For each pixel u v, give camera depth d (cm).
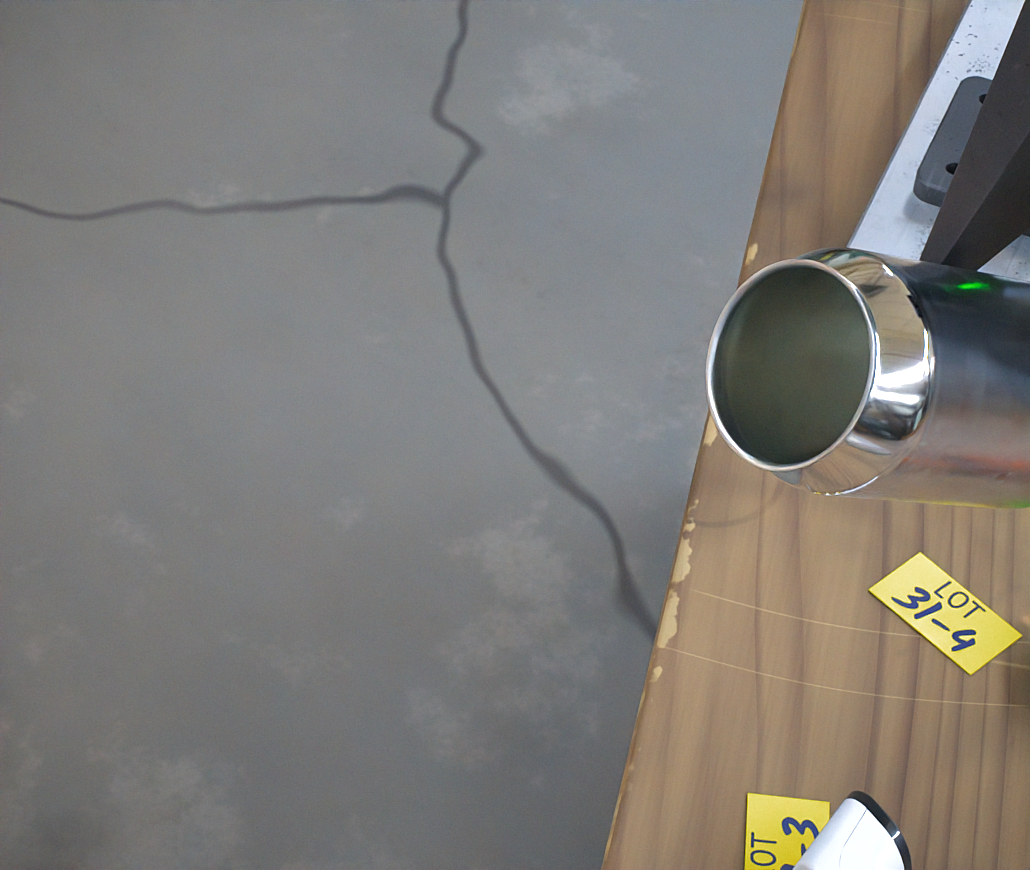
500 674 208.0
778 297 78.5
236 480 218.4
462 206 240.1
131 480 217.6
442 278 234.3
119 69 248.3
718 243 239.3
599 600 213.2
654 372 229.0
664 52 254.9
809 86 123.1
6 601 209.2
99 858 195.2
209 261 233.7
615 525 218.1
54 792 198.5
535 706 206.3
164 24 252.6
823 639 103.2
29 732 201.7
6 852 195.0
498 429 223.8
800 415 80.2
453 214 239.3
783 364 79.9
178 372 225.3
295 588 211.9
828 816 98.0
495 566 214.6
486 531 216.8
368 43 252.9
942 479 76.5
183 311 229.7
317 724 203.9
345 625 209.9
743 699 101.1
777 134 121.0
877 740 100.4
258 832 197.5
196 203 238.0
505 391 226.5
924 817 98.4
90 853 195.4
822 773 99.3
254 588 211.6
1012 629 104.0
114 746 201.4
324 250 235.4
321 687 206.1
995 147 80.1
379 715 204.8
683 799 98.1
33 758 200.2
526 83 250.9
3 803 197.6
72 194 237.7
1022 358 76.8
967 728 101.0
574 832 199.4
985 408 75.6
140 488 217.2
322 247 235.7
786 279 78.0
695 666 102.0
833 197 118.6
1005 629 104.0
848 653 102.8
